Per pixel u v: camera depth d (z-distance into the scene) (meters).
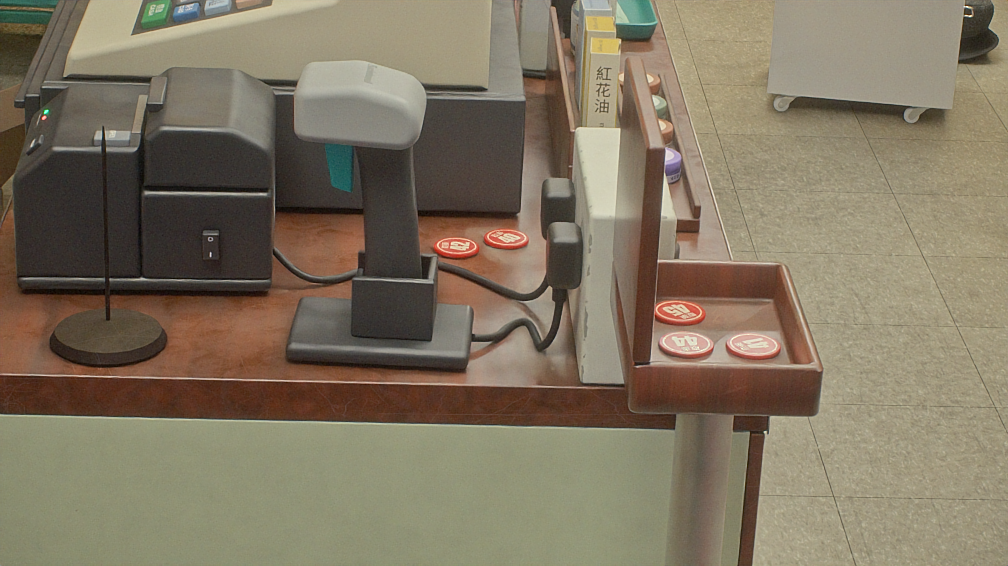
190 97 1.848
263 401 1.729
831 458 3.711
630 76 1.583
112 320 1.759
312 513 1.766
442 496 1.764
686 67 5.373
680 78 5.303
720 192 4.697
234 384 1.723
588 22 2.027
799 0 5.020
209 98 1.848
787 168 4.830
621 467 1.759
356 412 1.734
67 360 1.738
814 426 3.807
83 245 1.821
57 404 1.725
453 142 1.980
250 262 1.835
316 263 1.913
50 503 1.756
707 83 5.280
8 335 1.771
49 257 1.823
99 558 1.775
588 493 1.766
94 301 1.831
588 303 1.709
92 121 1.840
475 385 1.729
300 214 2.003
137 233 1.822
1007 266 4.422
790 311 1.614
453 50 1.964
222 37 1.953
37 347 1.755
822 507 3.569
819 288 4.297
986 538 3.504
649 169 1.469
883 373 3.991
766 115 5.109
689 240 1.986
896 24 5.009
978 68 5.451
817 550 3.453
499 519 1.773
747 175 4.786
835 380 3.960
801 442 3.755
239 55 1.960
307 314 1.787
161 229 1.820
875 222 4.590
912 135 5.034
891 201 4.691
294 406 1.731
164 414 1.730
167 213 1.815
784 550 3.450
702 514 1.640
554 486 1.763
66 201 1.806
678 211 2.011
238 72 1.909
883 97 5.074
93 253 1.824
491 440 1.747
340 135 1.687
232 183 1.809
